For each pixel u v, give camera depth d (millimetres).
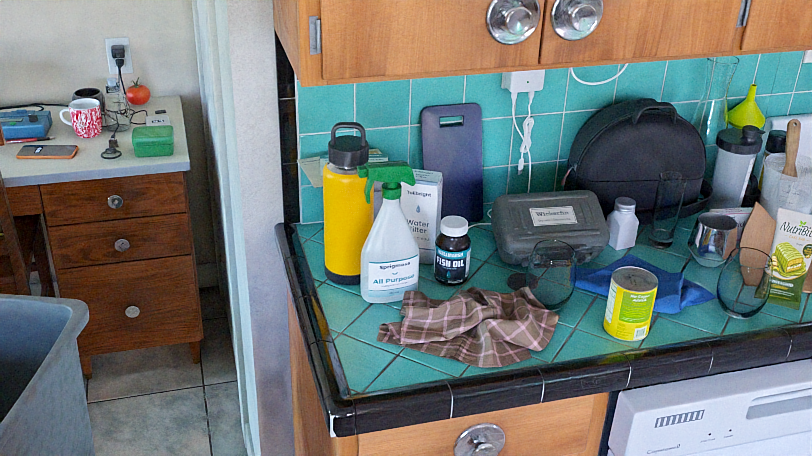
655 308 1559
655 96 1871
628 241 1743
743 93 1929
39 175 2333
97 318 2606
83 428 1666
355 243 1566
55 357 1479
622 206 1706
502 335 1459
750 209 1760
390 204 1484
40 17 2612
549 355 1452
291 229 1771
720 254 1660
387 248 1511
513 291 1610
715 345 1477
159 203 2477
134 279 2575
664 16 1434
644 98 1761
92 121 2508
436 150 1759
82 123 2500
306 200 1772
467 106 1753
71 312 1586
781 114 1986
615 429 1499
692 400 1456
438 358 1437
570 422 1484
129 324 2646
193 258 2614
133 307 2593
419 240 1657
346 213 1532
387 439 1391
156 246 2541
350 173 1504
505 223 1649
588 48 1426
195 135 2922
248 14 1565
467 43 1365
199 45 2688
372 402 1333
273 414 2036
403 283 1554
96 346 2653
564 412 1468
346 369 1407
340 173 1504
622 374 1432
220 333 2970
